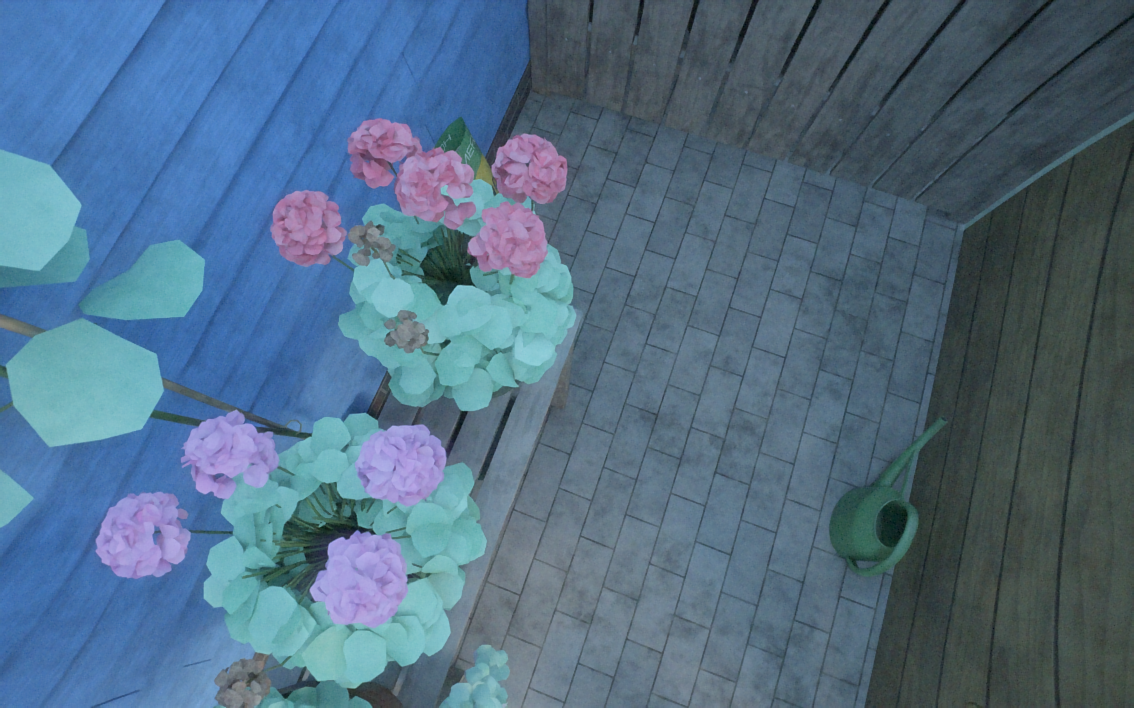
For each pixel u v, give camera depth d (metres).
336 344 1.378
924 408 1.847
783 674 1.648
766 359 1.896
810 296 1.953
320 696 0.721
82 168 0.654
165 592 1.077
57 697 0.929
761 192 2.060
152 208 0.762
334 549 0.503
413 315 0.591
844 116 1.753
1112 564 1.112
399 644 0.633
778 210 2.040
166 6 0.688
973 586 1.385
